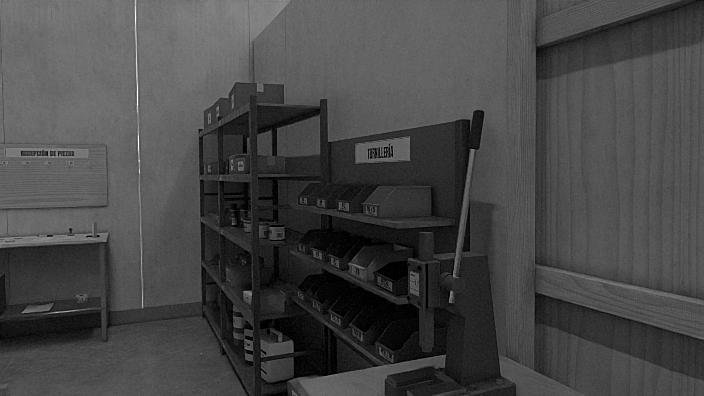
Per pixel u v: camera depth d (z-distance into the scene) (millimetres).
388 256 2212
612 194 1541
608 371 1569
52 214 4908
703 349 1306
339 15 3377
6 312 4496
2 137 4725
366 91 3026
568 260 1702
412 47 2530
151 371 3949
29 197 4810
